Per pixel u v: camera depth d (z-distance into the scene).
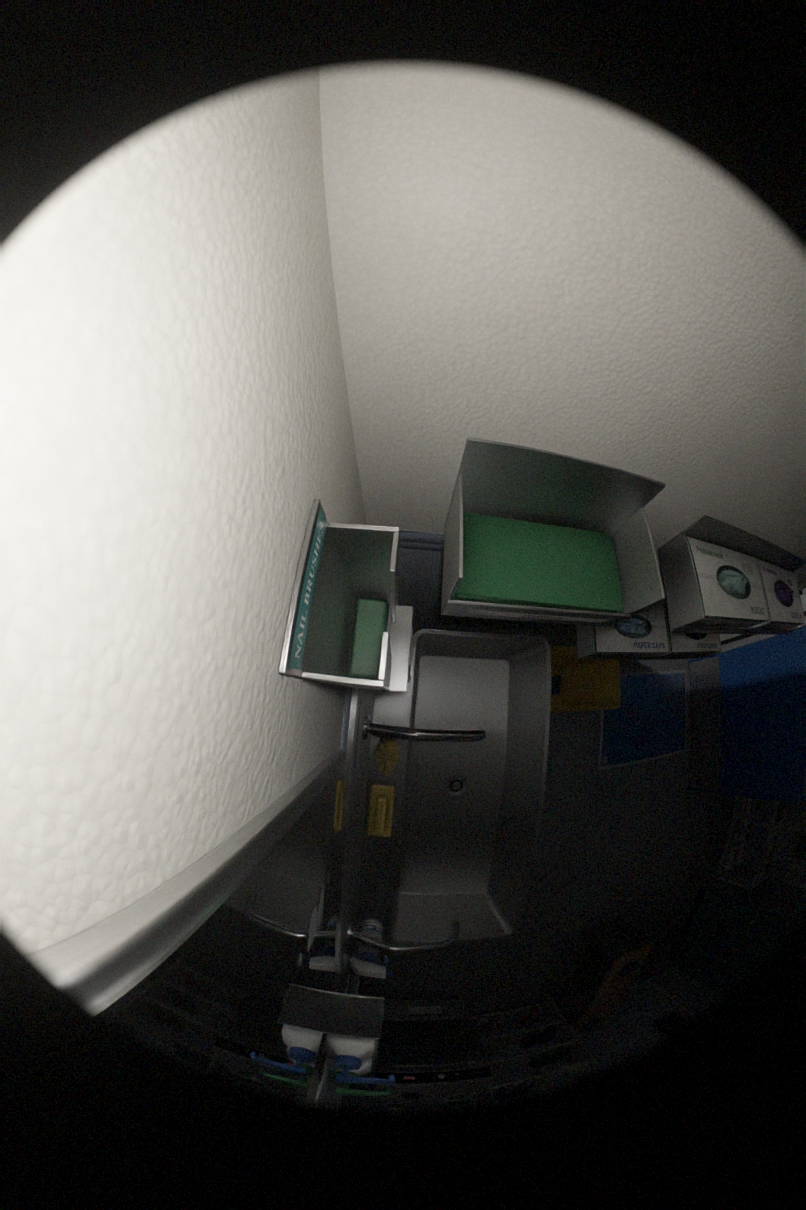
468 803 0.823
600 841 1.261
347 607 0.329
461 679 0.958
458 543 0.299
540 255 0.109
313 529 0.186
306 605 0.185
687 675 1.607
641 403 0.196
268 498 0.131
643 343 0.144
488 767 0.863
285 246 0.077
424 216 0.096
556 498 0.343
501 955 0.979
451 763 0.868
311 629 0.201
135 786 0.051
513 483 0.330
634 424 0.220
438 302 0.157
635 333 0.139
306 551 0.179
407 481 0.358
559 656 1.355
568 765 1.448
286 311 0.102
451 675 0.962
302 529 0.183
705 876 0.980
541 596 0.348
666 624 0.614
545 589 0.352
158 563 0.067
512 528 0.378
